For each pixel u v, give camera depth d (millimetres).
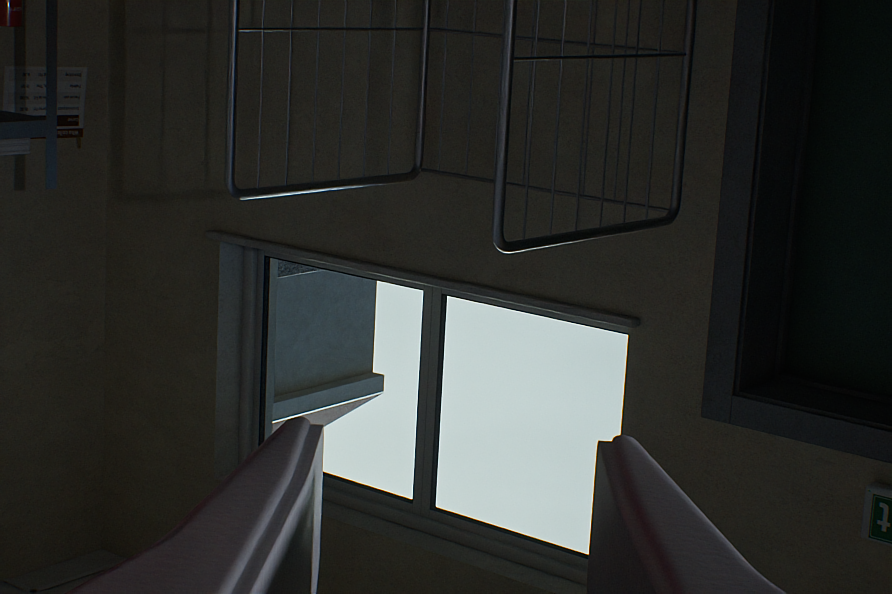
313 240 4600
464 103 4216
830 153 3837
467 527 4548
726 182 3765
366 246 4482
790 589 3815
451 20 4208
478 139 4203
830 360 3904
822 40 3814
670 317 3921
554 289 4117
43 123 4394
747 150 3722
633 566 101
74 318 5097
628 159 3592
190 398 4996
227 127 3728
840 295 3867
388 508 4694
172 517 5116
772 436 3794
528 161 3316
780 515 3807
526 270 4163
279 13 4570
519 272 4177
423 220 4348
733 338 3806
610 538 111
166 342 5030
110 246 5133
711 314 3833
